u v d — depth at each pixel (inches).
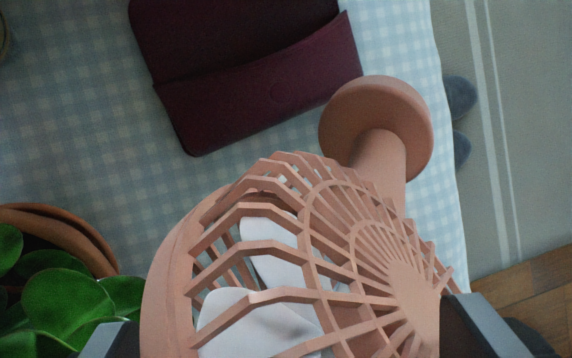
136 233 14.39
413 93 9.47
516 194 43.17
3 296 8.20
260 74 13.29
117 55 13.58
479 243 42.82
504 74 41.14
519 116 42.15
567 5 41.94
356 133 9.92
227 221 3.70
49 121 13.33
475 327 3.14
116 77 13.65
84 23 13.24
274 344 4.14
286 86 13.55
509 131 42.08
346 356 3.12
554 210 44.57
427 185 17.00
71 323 7.82
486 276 43.60
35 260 8.63
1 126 13.03
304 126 15.37
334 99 9.72
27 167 13.34
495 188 42.49
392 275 4.22
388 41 15.70
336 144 10.30
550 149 43.54
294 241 5.37
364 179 7.32
